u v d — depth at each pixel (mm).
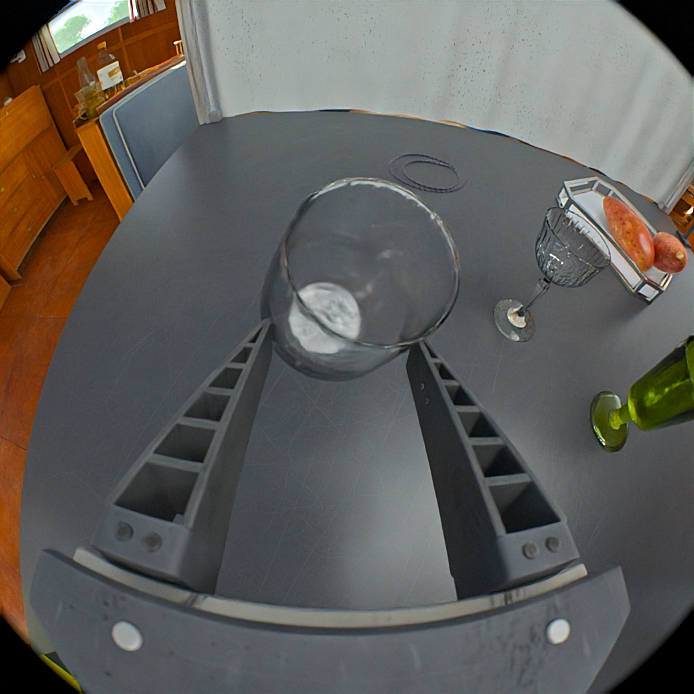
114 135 671
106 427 281
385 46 485
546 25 332
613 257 434
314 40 476
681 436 278
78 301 362
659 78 275
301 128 593
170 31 989
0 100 682
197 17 382
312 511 260
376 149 547
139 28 887
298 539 246
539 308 375
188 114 1045
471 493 75
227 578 222
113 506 51
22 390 1017
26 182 1199
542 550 53
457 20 390
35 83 847
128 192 899
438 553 241
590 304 385
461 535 75
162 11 833
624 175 629
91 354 323
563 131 584
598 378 327
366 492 269
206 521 63
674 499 232
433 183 495
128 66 1119
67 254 1460
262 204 451
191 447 86
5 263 1206
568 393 317
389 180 491
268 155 530
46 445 259
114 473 258
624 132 503
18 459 849
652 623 137
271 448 286
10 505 725
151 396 303
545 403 312
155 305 359
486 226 447
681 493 234
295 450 286
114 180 831
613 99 426
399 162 524
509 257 417
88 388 301
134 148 768
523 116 595
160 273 385
